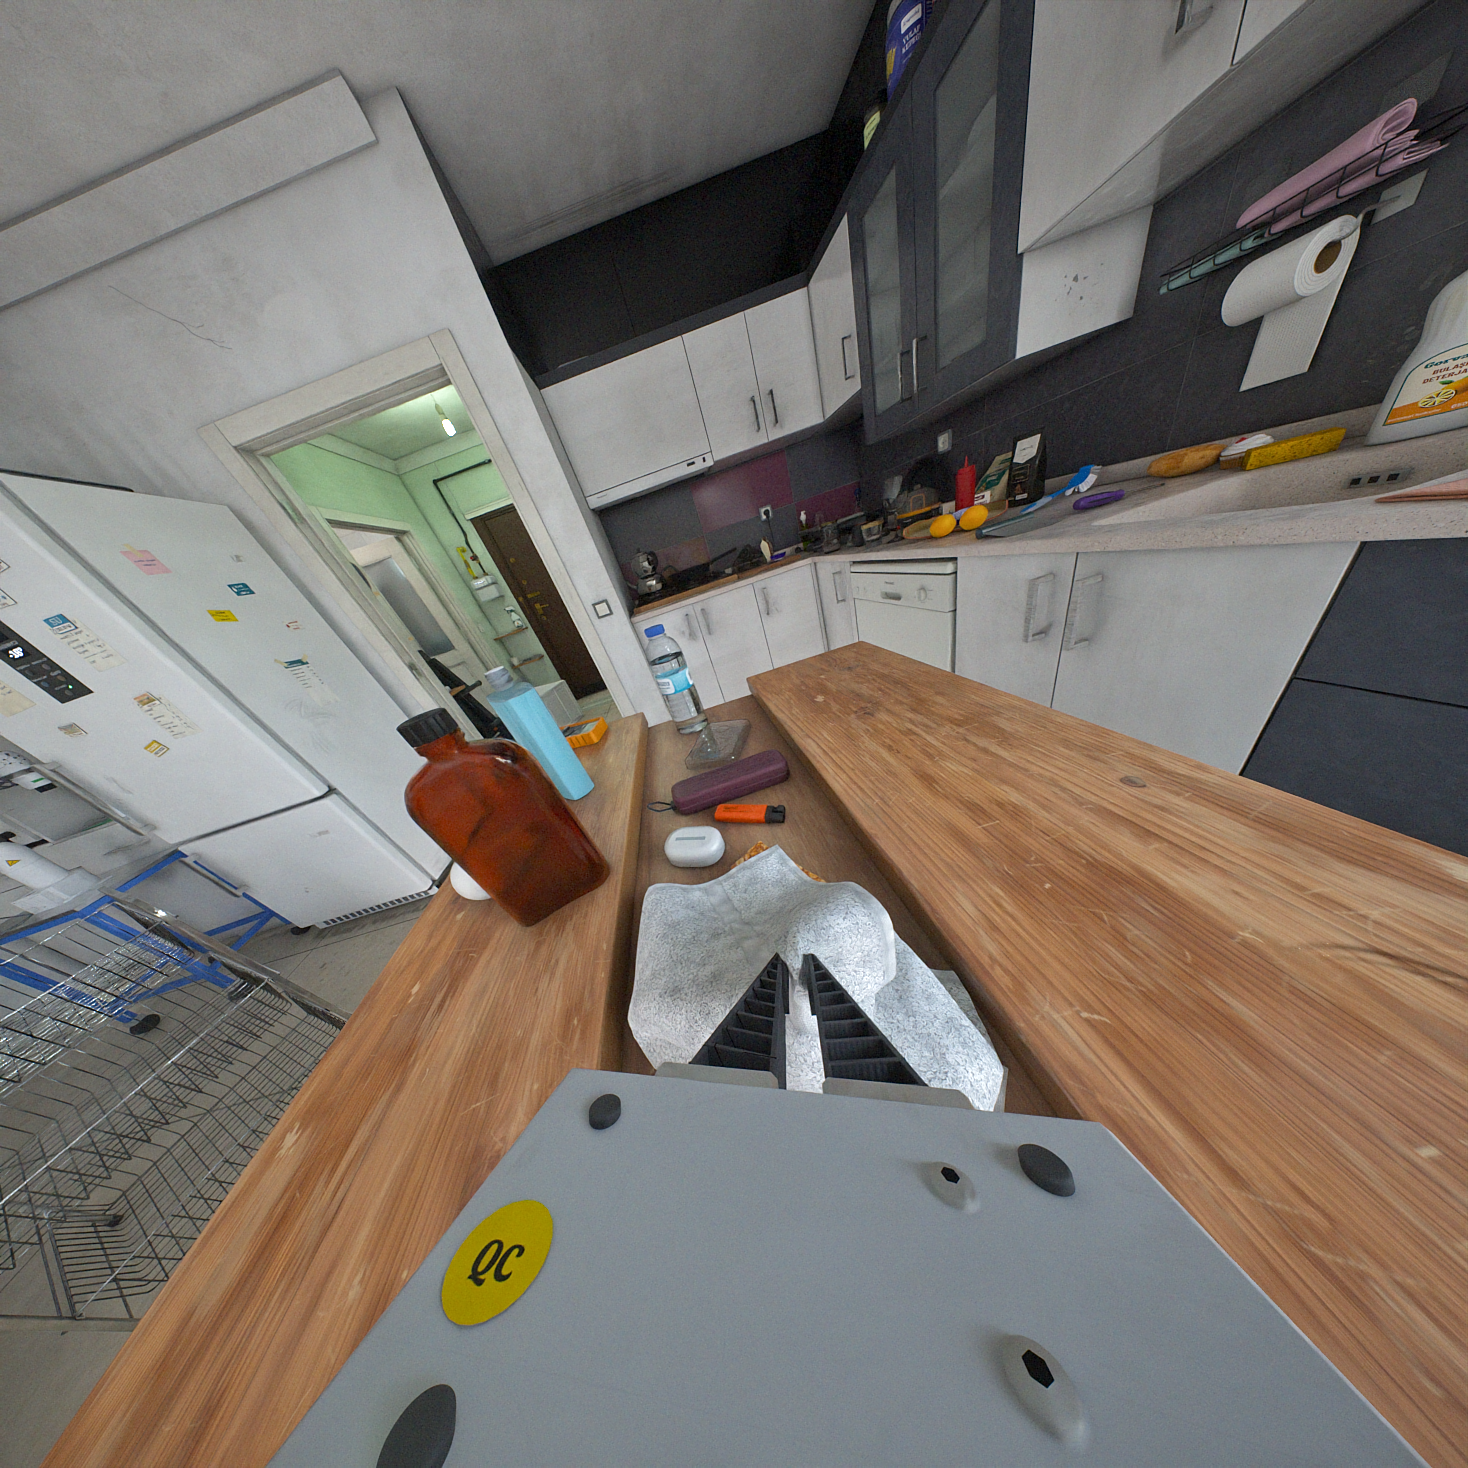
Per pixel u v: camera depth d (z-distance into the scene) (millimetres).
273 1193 204
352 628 1722
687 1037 187
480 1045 241
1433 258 580
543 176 1394
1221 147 701
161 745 1208
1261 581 492
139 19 826
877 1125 62
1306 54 547
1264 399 773
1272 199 649
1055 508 977
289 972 1573
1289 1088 135
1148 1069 149
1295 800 220
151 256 1151
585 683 4149
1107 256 857
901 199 1053
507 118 1199
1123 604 652
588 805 472
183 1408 148
